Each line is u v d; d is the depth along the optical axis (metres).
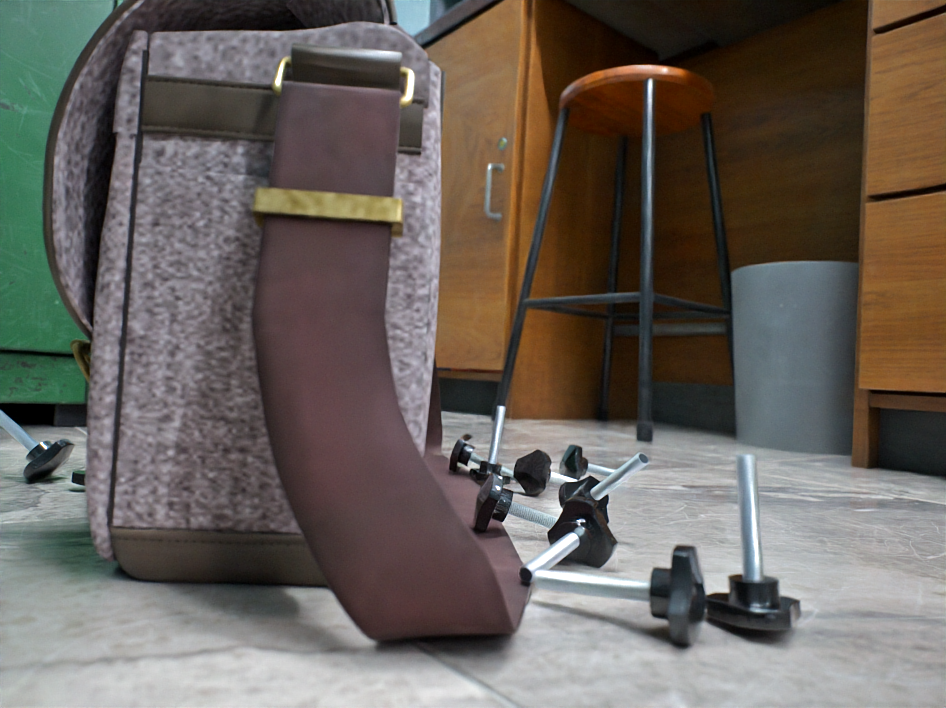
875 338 0.855
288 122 0.262
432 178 0.293
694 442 1.125
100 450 0.275
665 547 0.392
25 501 0.417
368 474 0.225
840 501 0.596
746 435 1.115
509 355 1.342
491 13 1.533
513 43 1.463
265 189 0.250
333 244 0.250
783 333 1.055
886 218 0.854
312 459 0.226
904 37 0.851
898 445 0.879
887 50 0.866
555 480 0.552
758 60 1.515
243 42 0.285
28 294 0.783
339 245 0.250
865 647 0.255
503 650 0.233
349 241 0.251
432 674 0.211
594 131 1.474
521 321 1.343
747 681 0.219
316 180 0.256
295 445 0.229
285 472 0.229
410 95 0.276
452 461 0.602
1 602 0.251
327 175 0.258
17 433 0.488
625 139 1.487
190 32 0.285
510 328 1.439
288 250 0.247
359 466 0.225
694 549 0.256
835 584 0.336
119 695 0.188
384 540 0.217
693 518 0.483
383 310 0.245
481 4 1.555
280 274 0.244
